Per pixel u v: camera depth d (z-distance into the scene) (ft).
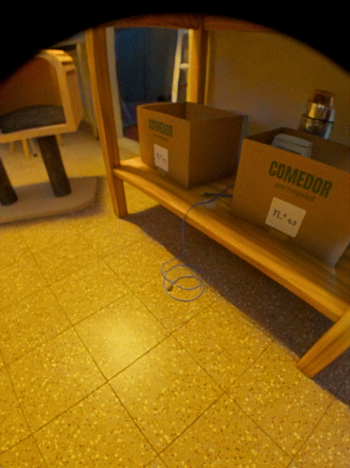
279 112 2.482
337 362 1.889
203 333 2.076
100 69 2.006
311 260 1.697
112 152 2.644
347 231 1.449
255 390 1.741
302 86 2.139
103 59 1.957
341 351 1.424
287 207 1.675
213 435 1.526
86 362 1.863
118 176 2.744
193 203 2.217
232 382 1.784
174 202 2.222
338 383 1.762
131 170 2.732
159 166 2.626
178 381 1.783
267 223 1.872
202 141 2.132
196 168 2.297
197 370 1.846
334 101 1.683
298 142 1.750
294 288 1.541
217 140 2.231
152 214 3.396
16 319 2.113
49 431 1.491
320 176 1.395
